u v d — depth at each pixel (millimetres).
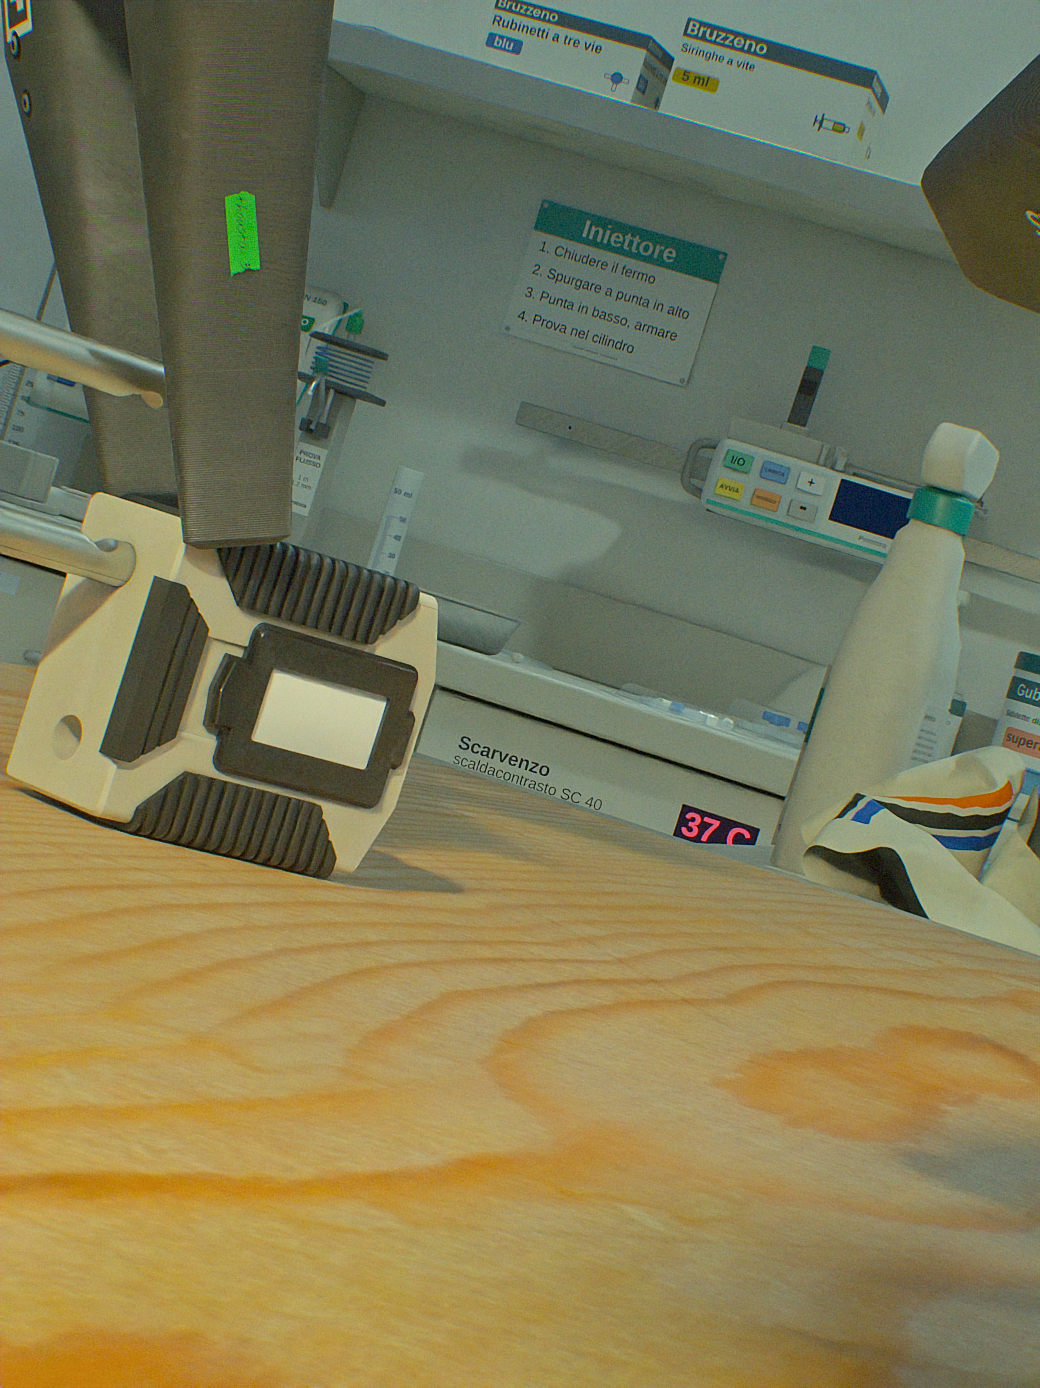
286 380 687
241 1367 295
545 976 680
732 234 4218
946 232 472
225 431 686
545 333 4253
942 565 2190
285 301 682
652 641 4197
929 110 4177
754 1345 375
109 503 709
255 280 678
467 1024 569
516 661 3849
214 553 697
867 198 3946
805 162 3960
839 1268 443
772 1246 444
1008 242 456
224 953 562
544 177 4264
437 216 4288
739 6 4225
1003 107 446
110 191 728
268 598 707
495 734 3678
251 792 714
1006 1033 892
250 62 661
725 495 4035
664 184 4236
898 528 3999
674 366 4221
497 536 4260
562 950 742
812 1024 753
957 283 4164
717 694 4180
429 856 876
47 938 515
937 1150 599
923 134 4178
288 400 689
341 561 717
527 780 3670
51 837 650
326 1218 370
